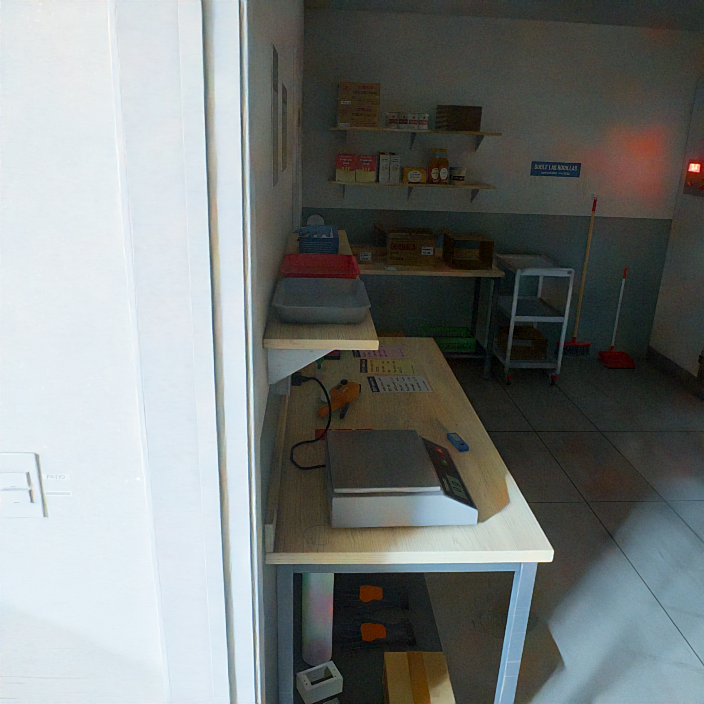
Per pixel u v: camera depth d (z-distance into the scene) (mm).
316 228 2078
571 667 2205
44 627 1110
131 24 760
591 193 4972
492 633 2354
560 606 2501
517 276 4465
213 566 1013
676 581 2659
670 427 4131
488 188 4654
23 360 944
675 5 3801
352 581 2344
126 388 967
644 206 5027
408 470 1451
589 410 4357
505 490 1580
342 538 1372
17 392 960
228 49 776
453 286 5168
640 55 4646
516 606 1425
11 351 938
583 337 5374
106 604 1099
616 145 4858
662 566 2754
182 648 1081
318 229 2053
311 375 2287
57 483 1015
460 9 4276
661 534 2984
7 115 830
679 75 4706
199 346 889
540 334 4898
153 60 775
